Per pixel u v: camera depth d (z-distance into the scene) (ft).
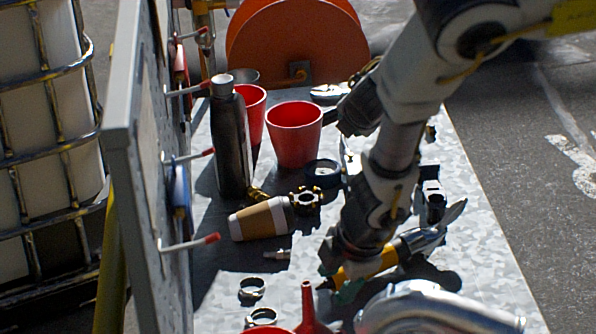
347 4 8.085
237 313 5.320
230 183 6.156
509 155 11.912
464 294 5.291
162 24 4.891
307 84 7.877
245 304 5.377
